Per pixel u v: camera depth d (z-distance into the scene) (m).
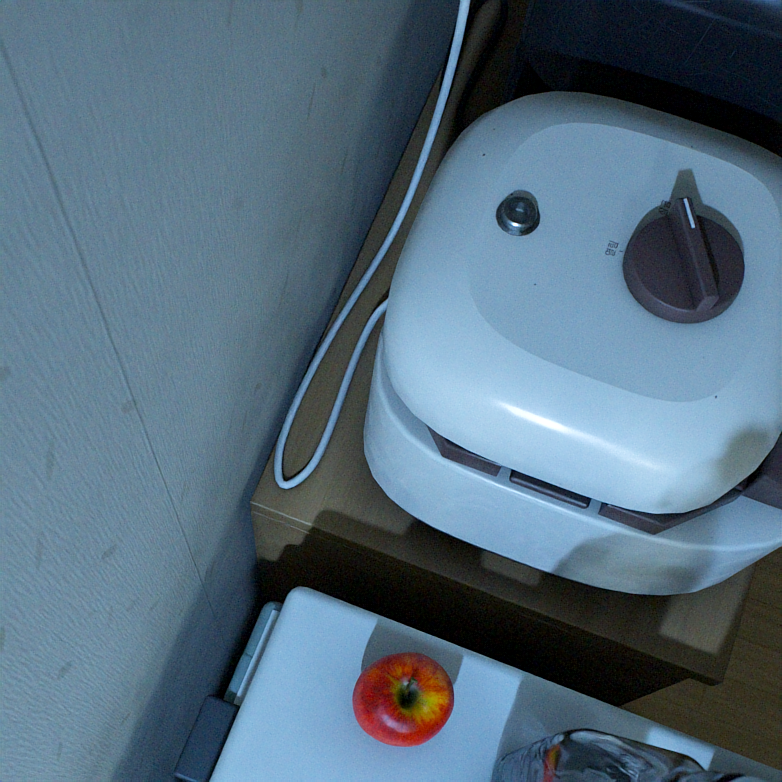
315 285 0.775
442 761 0.656
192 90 0.384
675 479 0.555
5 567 0.382
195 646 0.864
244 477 0.789
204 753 0.728
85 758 0.626
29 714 0.481
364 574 0.862
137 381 0.450
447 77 0.711
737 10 0.598
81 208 0.330
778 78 0.623
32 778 0.528
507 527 0.686
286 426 0.806
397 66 0.763
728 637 0.767
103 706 0.621
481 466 0.623
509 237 0.573
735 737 1.543
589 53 0.662
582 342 0.555
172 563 0.657
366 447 0.749
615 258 0.570
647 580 0.698
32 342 0.332
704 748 0.660
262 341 0.668
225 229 0.493
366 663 0.673
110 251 0.366
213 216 0.467
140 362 0.445
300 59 0.508
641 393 0.547
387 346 0.597
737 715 1.553
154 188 0.384
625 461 0.554
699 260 0.540
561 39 0.668
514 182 0.583
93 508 0.458
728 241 0.560
